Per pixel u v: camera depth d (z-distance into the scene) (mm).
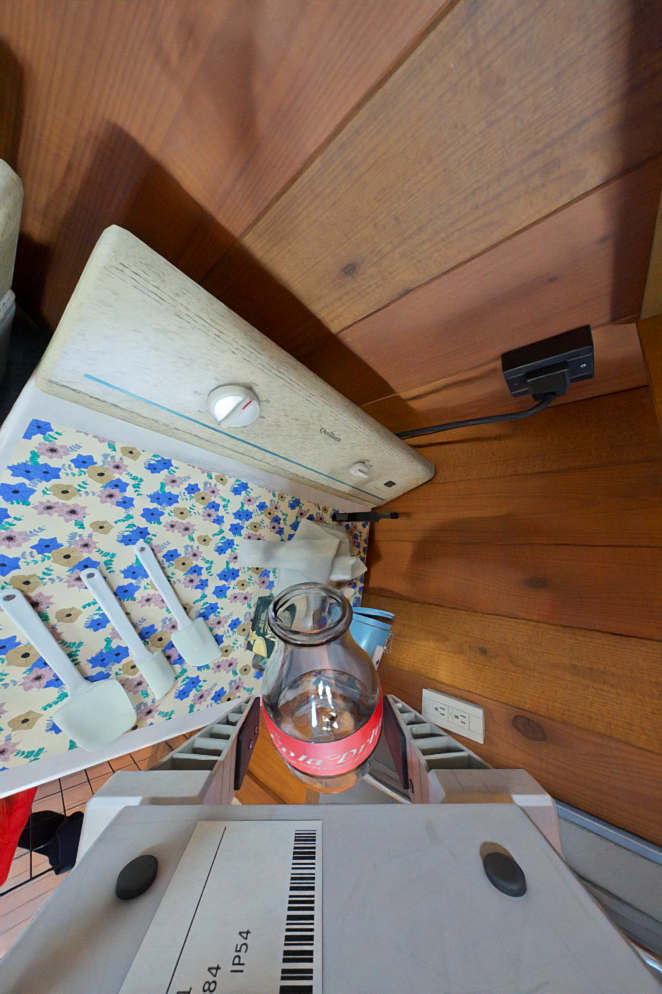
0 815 669
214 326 312
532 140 274
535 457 668
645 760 439
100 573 350
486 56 232
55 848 764
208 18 226
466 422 585
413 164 298
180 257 413
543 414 688
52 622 321
